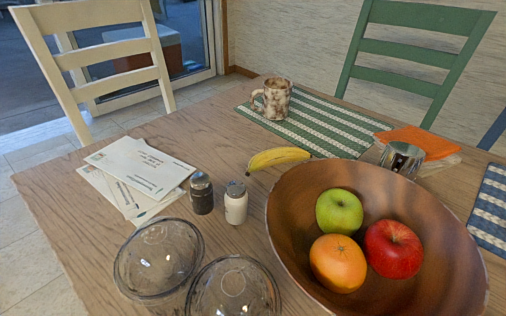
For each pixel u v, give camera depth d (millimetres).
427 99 1769
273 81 760
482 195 563
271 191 436
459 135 1742
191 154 636
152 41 1098
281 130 721
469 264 370
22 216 1401
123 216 496
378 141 685
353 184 506
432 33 1615
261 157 578
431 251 417
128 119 2103
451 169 622
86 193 538
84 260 434
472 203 547
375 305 384
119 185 545
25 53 3005
